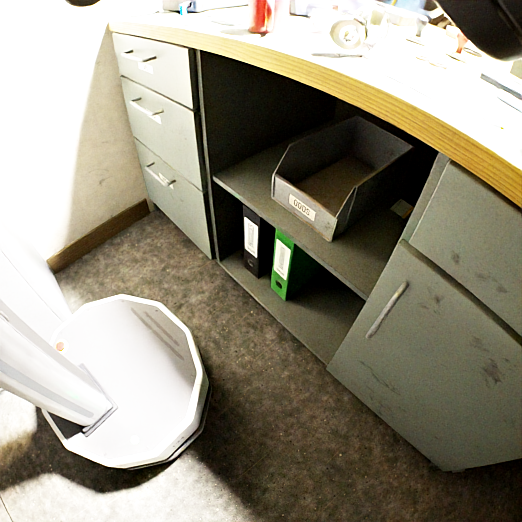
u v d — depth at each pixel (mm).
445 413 608
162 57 693
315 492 821
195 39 563
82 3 369
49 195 1066
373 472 855
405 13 857
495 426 489
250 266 1175
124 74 921
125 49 815
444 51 608
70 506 716
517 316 362
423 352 574
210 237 1123
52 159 989
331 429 955
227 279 1313
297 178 874
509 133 329
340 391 1039
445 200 380
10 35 594
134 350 839
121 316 902
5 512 637
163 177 1143
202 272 1330
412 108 343
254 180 898
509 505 702
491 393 466
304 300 1139
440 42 695
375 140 885
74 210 1201
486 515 699
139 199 1441
